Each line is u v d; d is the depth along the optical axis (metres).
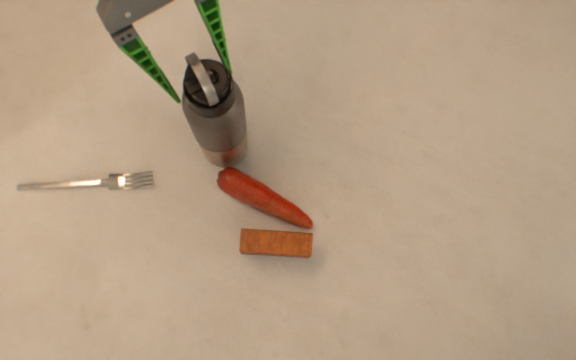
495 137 0.856
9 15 0.858
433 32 0.887
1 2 0.861
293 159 0.833
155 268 0.791
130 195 0.810
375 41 0.879
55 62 0.846
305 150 0.837
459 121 0.858
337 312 0.791
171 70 0.853
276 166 0.830
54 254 0.788
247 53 0.865
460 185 0.838
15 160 0.813
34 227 0.795
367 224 0.819
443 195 0.833
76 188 0.809
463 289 0.806
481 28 0.892
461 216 0.828
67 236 0.794
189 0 0.878
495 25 0.894
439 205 0.830
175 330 0.775
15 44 0.849
